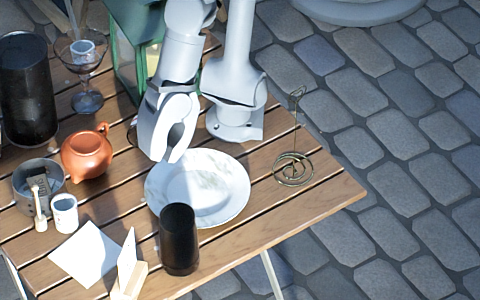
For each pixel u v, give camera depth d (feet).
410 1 12.837
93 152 8.163
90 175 8.206
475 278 10.846
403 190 11.458
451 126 11.936
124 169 8.437
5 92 8.254
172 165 8.394
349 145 11.795
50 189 8.209
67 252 8.001
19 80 8.148
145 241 8.062
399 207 11.336
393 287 10.789
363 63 12.468
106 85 8.923
